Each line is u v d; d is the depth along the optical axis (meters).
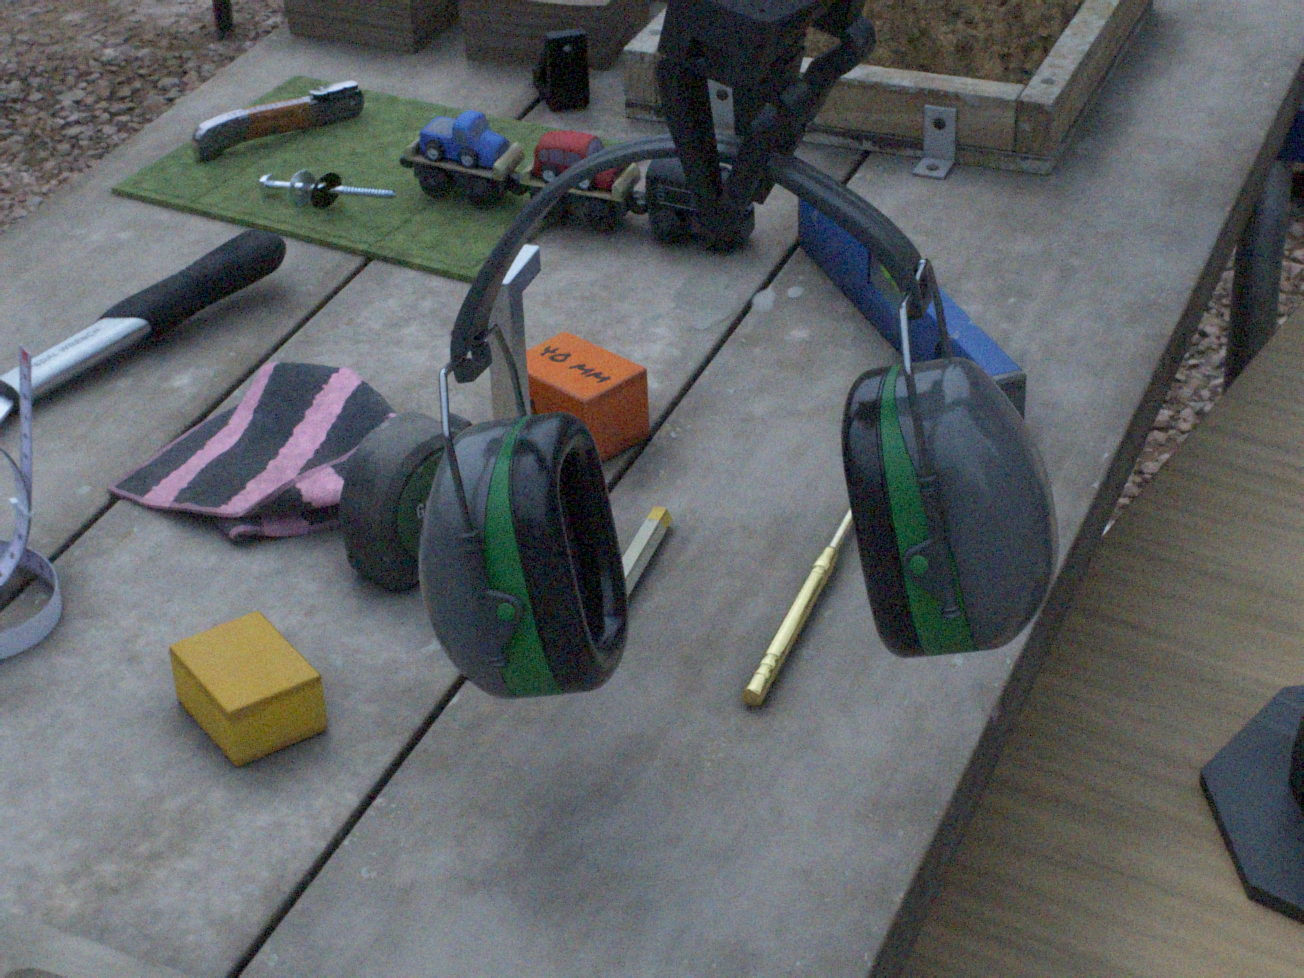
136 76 3.714
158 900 0.988
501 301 1.051
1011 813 1.231
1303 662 1.326
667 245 1.447
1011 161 1.510
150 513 1.226
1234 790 1.226
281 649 1.075
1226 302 3.006
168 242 1.473
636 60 1.574
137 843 1.018
